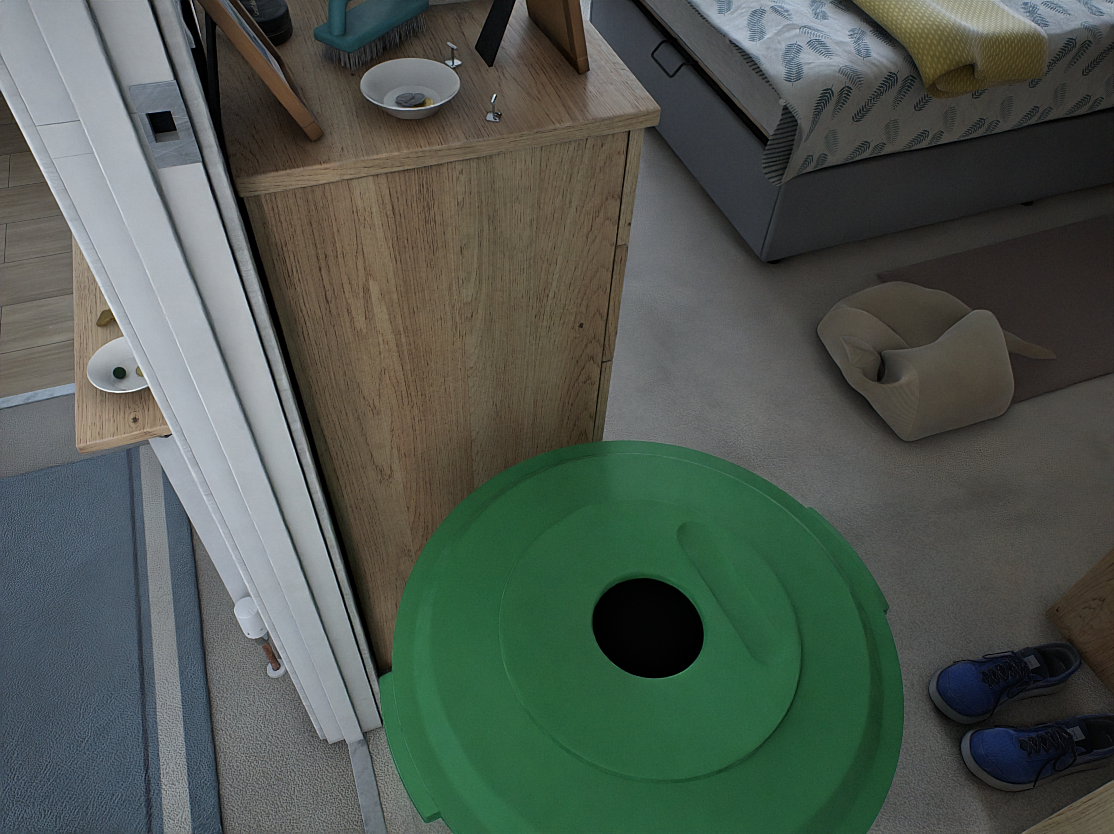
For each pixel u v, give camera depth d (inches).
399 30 39.29
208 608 69.36
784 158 87.03
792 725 35.33
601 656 36.57
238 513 39.62
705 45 98.74
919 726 65.03
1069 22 86.22
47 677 65.06
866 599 40.42
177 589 69.99
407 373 42.93
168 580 70.49
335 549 45.37
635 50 115.64
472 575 39.34
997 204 105.04
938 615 71.15
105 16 22.72
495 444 49.94
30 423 81.15
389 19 37.32
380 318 39.59
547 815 32.74
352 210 34.76
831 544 42.34
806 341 91.93
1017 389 87.86
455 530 42.09
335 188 33.75
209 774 60.76
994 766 61.36
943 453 82.44
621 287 43.86
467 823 33.43
